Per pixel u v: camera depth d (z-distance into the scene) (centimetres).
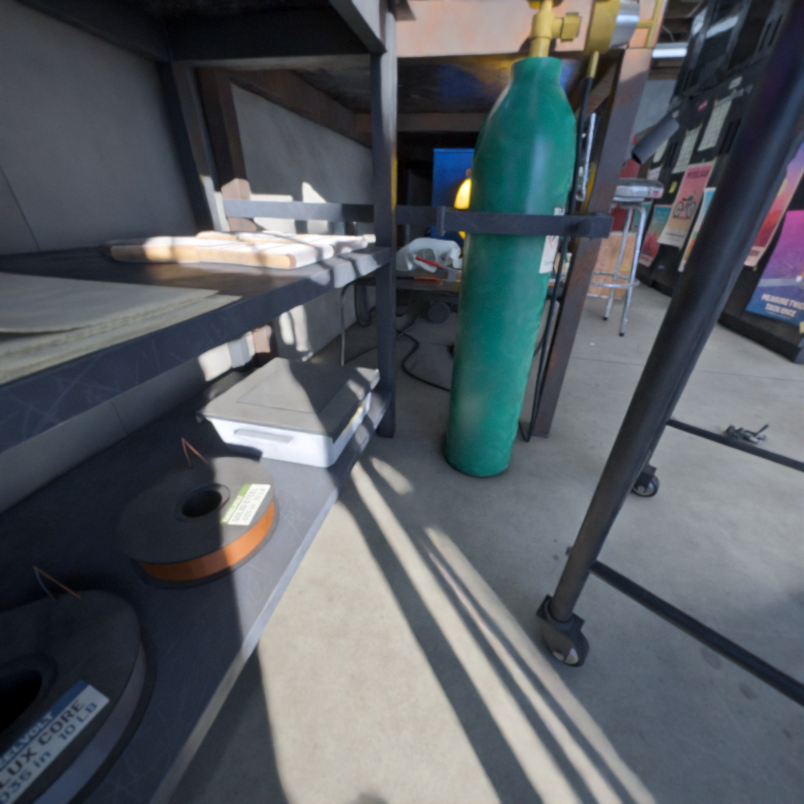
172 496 50.8
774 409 123.6
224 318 29.7
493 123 55.1
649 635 56.2
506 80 103.6
